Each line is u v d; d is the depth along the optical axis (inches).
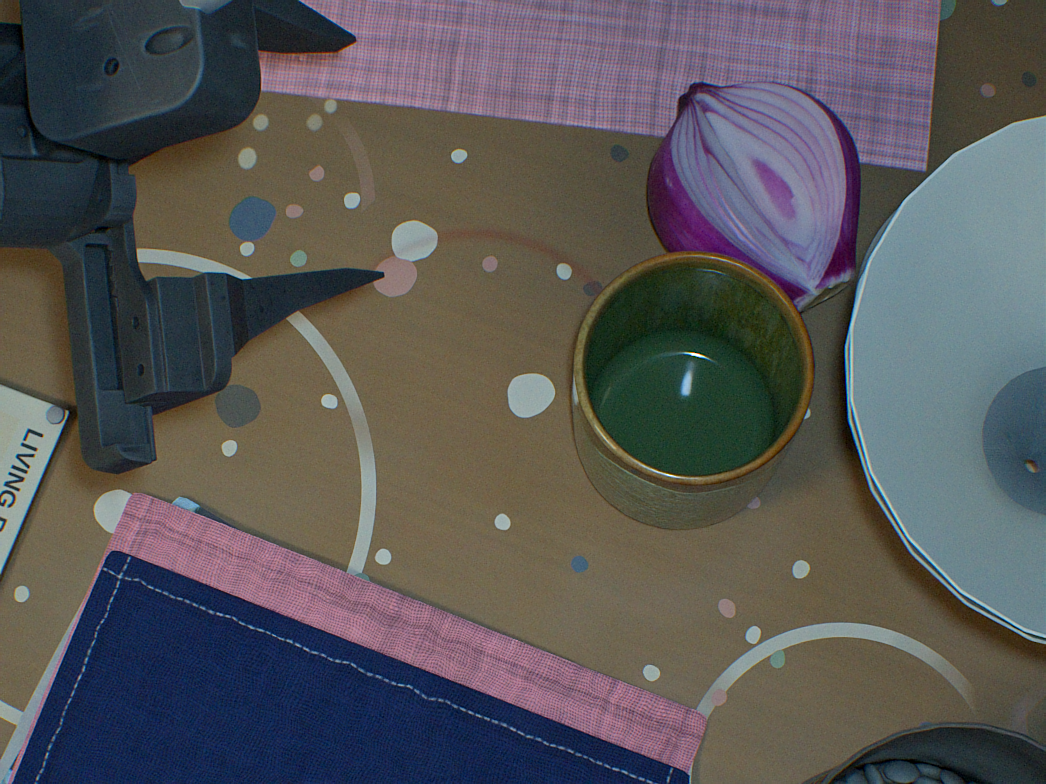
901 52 30.29
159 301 21.63
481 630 29.20
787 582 29.25
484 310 30.04
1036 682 28.88
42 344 30.23
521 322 29.99
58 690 29.19
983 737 23.62
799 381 26.27
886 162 30.04
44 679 29.36
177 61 18.59
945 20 30.46
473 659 29.08
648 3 30.56
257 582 29.36
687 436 29.18
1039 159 23.62
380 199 30.36
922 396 24.44
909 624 29.08
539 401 29.79
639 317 28.18
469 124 30.49
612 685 29.06
